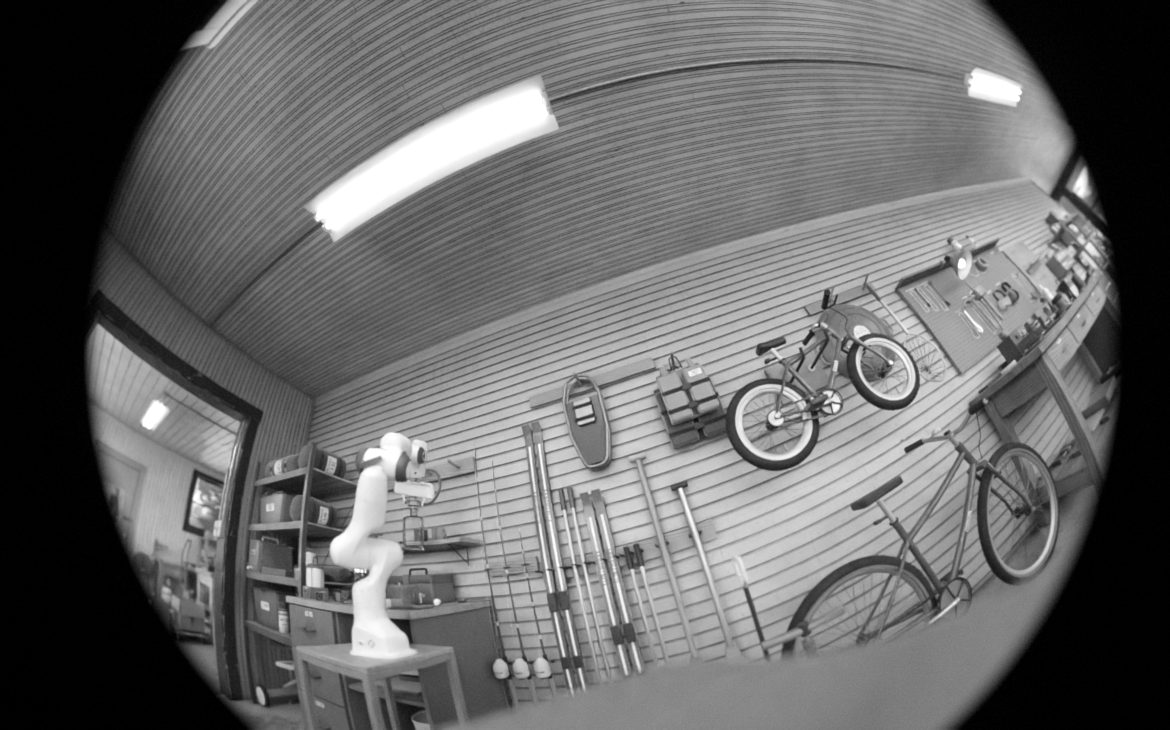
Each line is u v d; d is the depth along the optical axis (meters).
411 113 1.088
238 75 0.550
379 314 1.934
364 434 2.053
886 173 1.832
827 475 1.265
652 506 1.370
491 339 2.228
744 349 1.734
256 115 0.741
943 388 1.258
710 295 1.997
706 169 1.686
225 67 0.480
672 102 1.335
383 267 1.675
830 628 0.887
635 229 1.944
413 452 1.311
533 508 1.495
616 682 0.232
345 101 0.931
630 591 1.216
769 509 1.264
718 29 1.035
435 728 0.563
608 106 1.308
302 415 2.205
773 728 0.090
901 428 1.251
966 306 1.406
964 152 1.633
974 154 1.642
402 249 1.629
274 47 0.564
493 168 1.433
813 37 1.039
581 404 1.660
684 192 1.792
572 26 0.968
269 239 1.231
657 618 1.121
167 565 1.319
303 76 0.738
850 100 1.347
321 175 1.130
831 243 2.006
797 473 1.316
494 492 1.618
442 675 0.760
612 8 0.925
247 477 1.450
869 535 1.049
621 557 1.287
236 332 1.559
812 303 1.783
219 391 1.399
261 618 0.926
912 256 1.764
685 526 1.322
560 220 1.776
